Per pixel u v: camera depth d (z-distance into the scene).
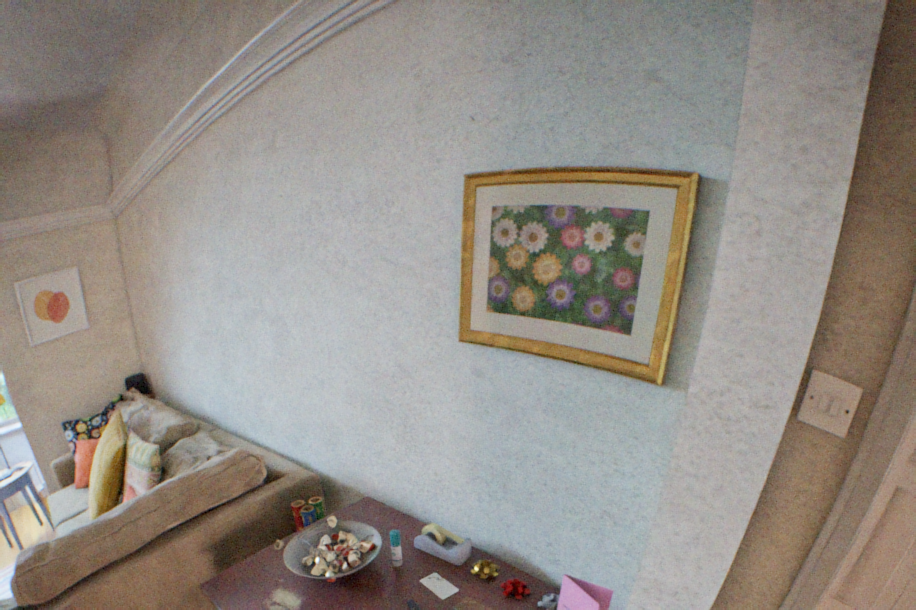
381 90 0.604
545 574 1.106
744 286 0.359
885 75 0.226
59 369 1.928
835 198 0.252
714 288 0.379
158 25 0.661
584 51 0.403
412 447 1.165
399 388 1.079
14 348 1.607
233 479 1.237
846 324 0.459
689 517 0.545
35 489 2.196
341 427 1.316
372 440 1.254
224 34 0.642
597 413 0.801
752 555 0.747
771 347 0.377
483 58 0.478
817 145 0.230
